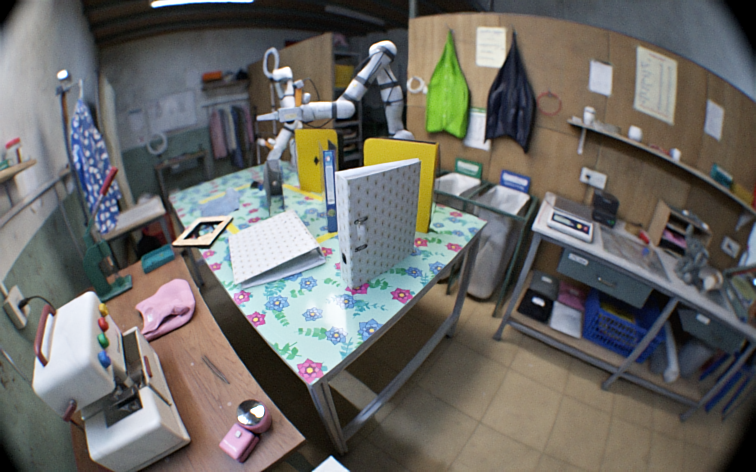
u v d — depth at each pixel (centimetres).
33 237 36.1
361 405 112.4
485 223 110.5
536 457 75.7
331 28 383.5
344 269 73.9
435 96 175.2
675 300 58.8
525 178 157.9
